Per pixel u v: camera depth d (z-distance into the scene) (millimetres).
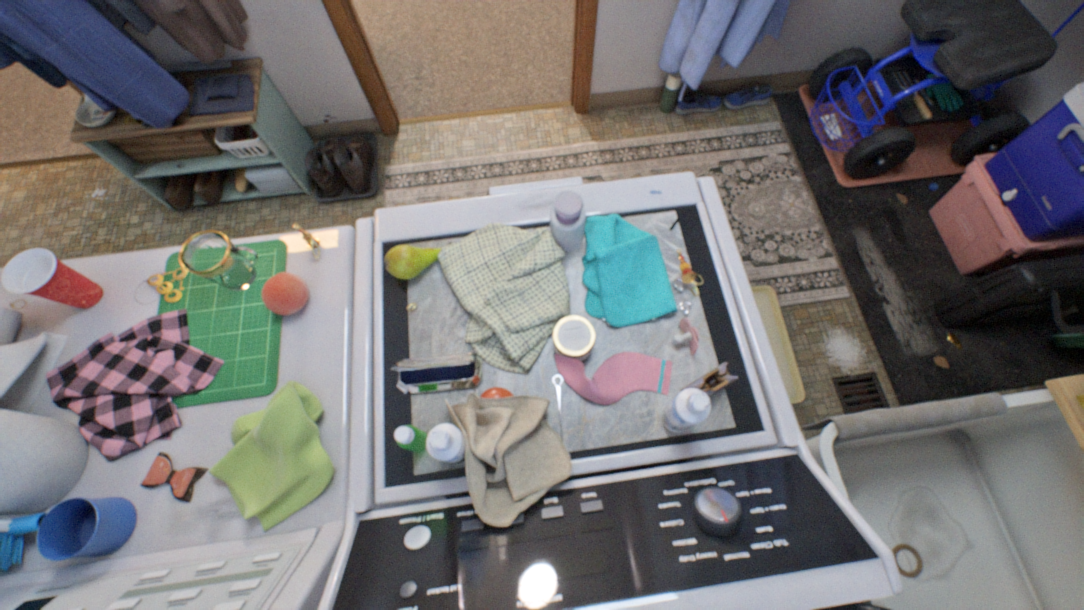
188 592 606
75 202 2023
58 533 684
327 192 1982
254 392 796
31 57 1320
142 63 1391
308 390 773
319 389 801
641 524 633
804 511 627
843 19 1939
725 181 2053
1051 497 965
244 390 797
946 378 1727
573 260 848
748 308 808
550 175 2066
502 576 586
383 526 669
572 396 758
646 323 803
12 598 648
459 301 806
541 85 2264
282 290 800
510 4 2472
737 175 2065
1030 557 1019
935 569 1038
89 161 2103
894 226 1969
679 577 564
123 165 1759
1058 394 848
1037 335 1790
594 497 679
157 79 1435
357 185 1964
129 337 834
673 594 551
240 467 740
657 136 2140
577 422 742
